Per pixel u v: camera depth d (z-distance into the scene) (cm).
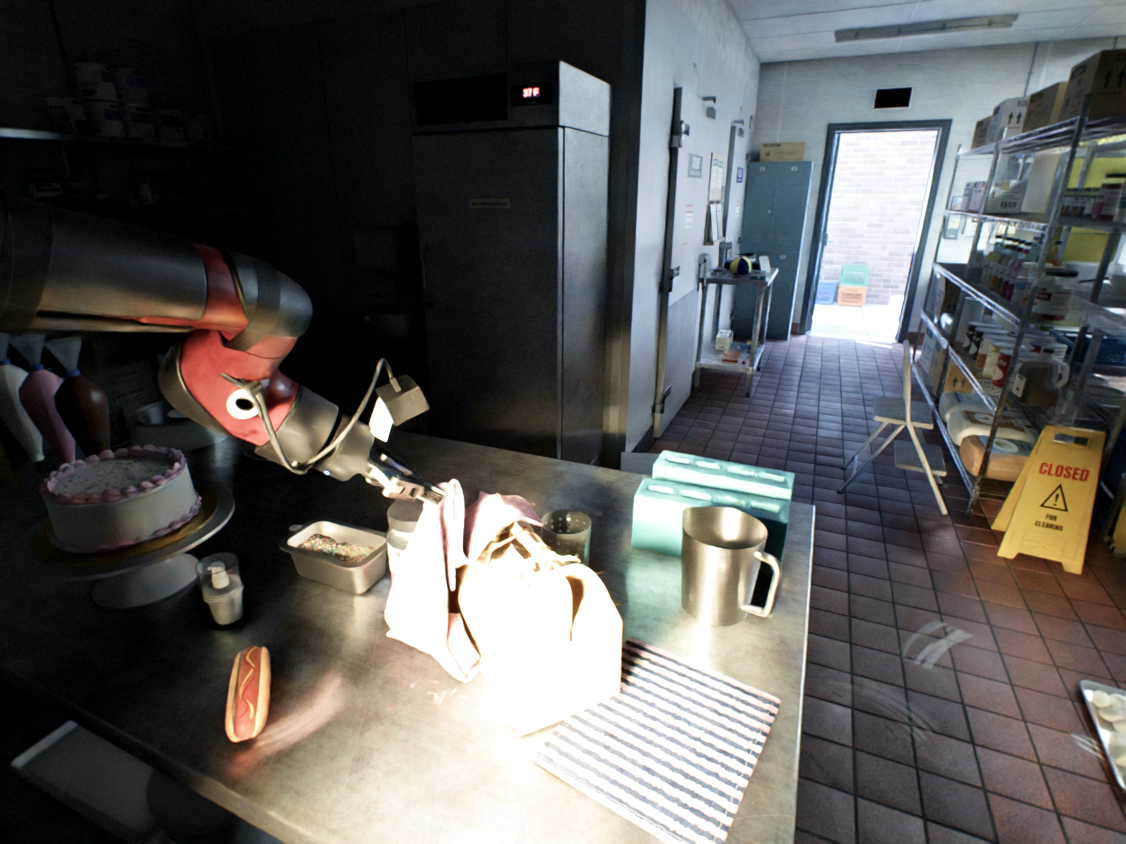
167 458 97.4
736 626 87.3
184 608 91.9
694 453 366.0
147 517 87.3
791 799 62.1
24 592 95.8
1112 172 375.0
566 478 133.4
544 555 71.0
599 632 70.1
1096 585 239.6
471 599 77.6
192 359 58.9
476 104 233.9
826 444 377.5
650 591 95.3
